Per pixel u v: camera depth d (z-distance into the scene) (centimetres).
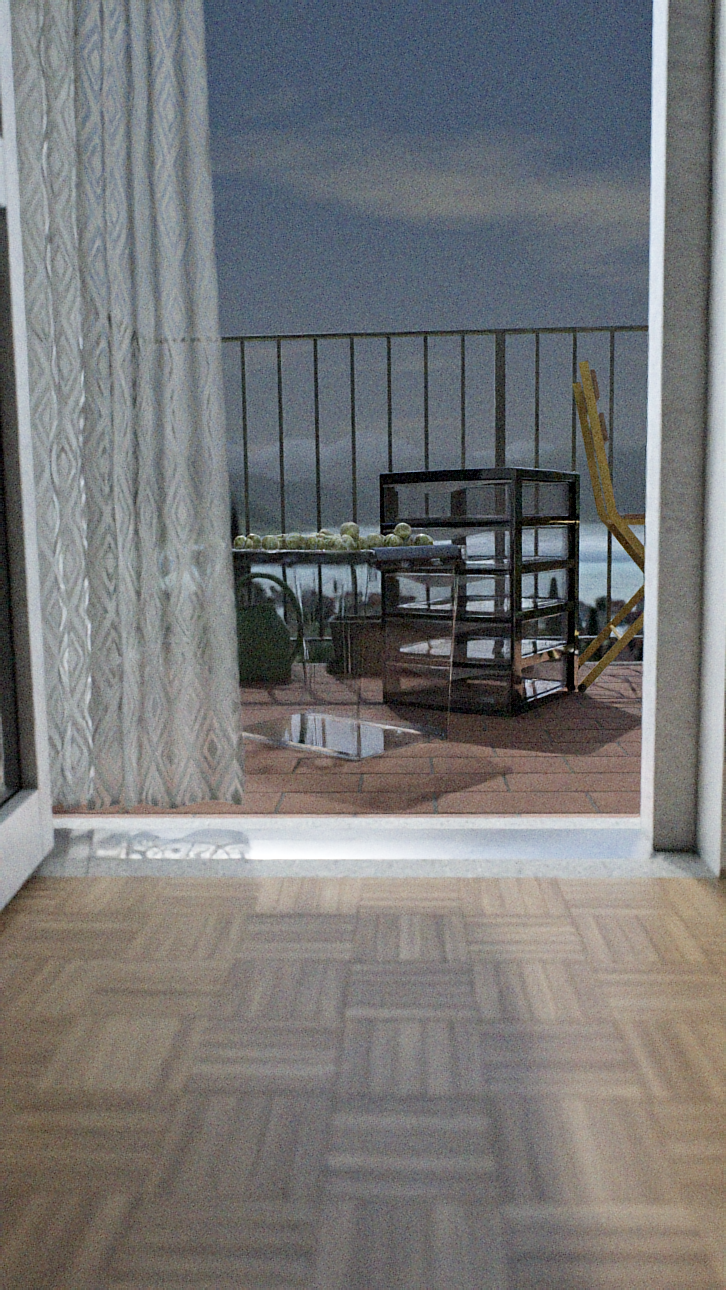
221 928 110.0
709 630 125.9
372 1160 69.5
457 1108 75.5
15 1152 71.0
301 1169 68.7
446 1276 58.7
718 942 104.1
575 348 295.7
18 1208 65.1
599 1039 85.2
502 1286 57.8
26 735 126.8
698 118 121.7
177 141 138.6
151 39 132.6
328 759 187.6
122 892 121.4
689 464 126.8
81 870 129.2
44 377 141.0
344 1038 86.1
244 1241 61.8
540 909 113.8
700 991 93.4
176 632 140.7
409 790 165.2
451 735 206.7
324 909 114.9
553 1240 61.4
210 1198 65.8
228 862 131.4
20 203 136.4
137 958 102.7
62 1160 70.0
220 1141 72.0
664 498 127.4
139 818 151.9
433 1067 81.3
